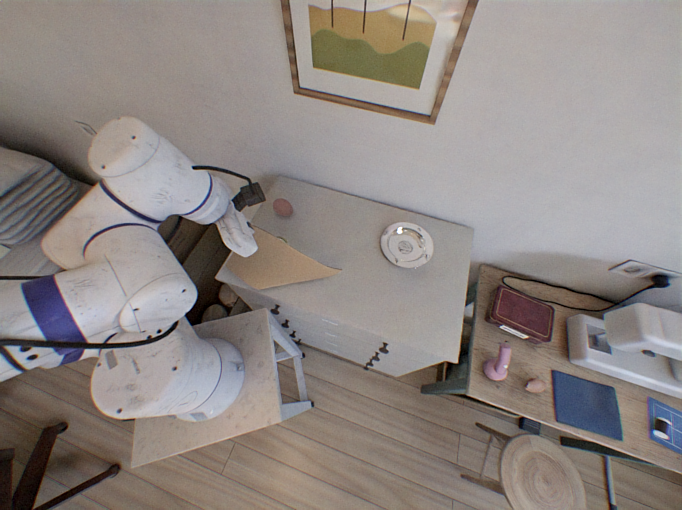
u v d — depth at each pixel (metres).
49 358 0.305
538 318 0.938
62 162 1.719
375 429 1.453
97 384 0.445
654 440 0.825
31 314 0.283
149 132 0.376
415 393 1.540
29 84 1.135
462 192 0.856
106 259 0.354
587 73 0.515
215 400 0.623
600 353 0.871
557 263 0.987
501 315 0.941
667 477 1.372
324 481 1.343
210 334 0.762
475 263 1.156
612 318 0.816
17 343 0.269
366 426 1.459
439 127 0.701
